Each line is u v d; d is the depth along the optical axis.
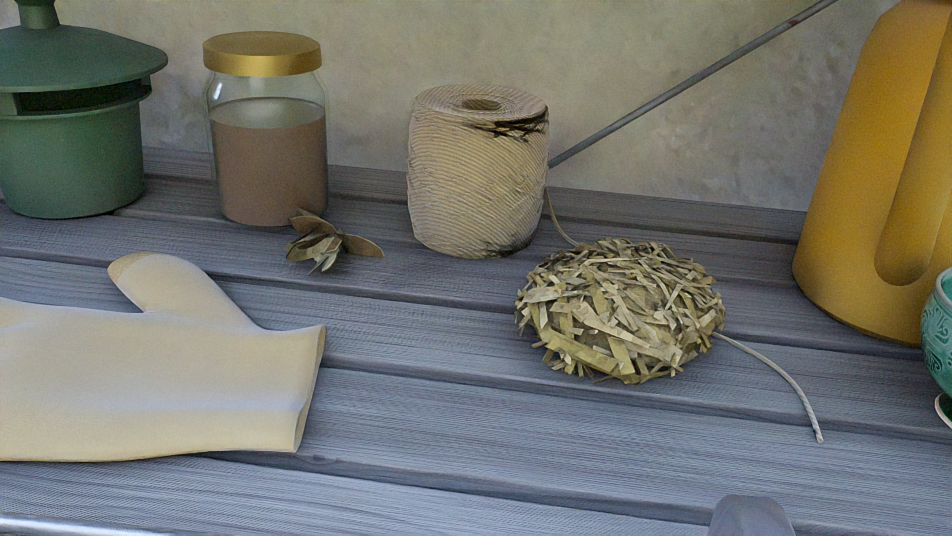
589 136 0.548
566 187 0.570
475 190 0.390
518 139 0.384
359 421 0.284
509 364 0.325
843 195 0.359
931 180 0.257
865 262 0.352
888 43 0.333
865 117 0.344
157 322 0.317
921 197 0.270
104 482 0.249
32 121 0.392
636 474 0.267
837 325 0.372
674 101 0.528
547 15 0.511
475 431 0.283
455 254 0.414
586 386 0.314
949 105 0.219
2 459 0.246
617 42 0.513
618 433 0.287
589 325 0.302
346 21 0.531
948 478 0.275
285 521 0.238
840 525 0.251
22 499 0.240
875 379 0.331
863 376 0.332
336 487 0.253
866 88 0.345
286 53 0.388
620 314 0.306
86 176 0.420
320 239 0.391
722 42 0.505
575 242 0.439
